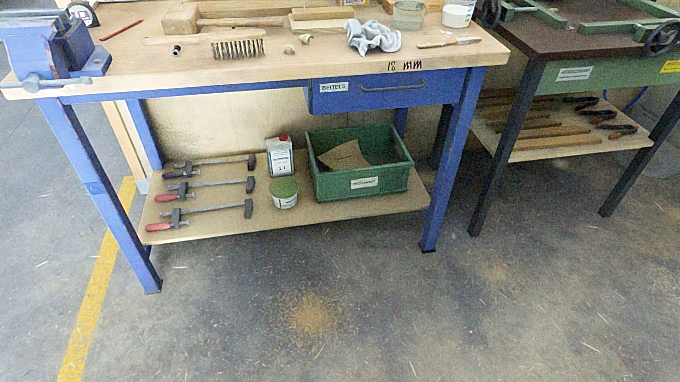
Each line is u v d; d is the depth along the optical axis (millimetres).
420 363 1316
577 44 1196
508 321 1438
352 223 1786
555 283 1566
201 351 1331
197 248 1660
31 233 1702
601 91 2064
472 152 2180
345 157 1734
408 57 1006
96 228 1731
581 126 1625
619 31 1268
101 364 1292
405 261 1632
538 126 1595
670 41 1230
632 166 1658
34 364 1287
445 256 1656
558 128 1577
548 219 1830
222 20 1064
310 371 1289
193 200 1595
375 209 1578
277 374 1280
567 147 1511
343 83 1060
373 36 1038
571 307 1487
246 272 1574
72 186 1931
